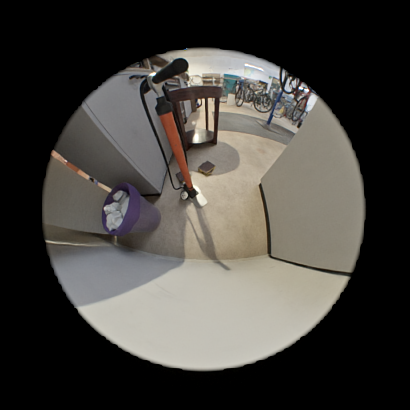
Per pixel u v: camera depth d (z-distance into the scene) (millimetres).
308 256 171
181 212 597
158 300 135
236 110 1405
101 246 366
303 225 228
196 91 239
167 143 601
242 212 574
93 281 79
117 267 223
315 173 152
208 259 497
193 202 603
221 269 382
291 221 303
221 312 112
